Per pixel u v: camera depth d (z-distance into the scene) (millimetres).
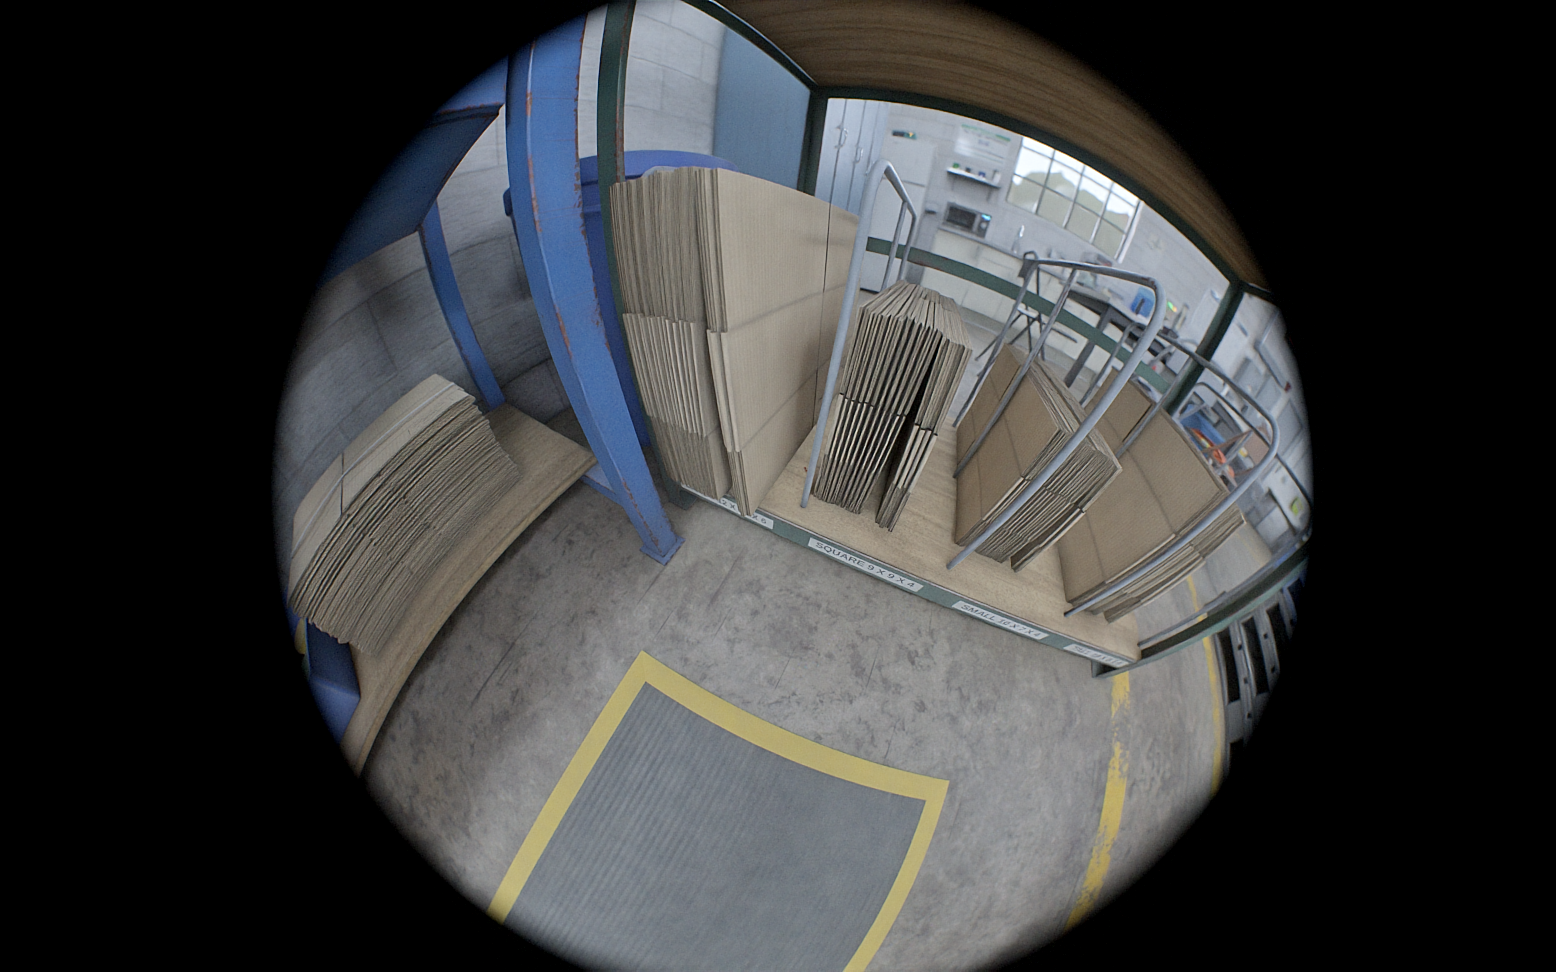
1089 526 438
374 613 149
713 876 204
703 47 314
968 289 2383
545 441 473
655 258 234
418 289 258
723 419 341
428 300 297
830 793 312
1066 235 1733
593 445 337
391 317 224
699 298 258
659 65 302
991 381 590
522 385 663
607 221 230
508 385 619
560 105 67
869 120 833
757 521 541
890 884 199
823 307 481
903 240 2184
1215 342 223
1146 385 697
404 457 194
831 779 328
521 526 356
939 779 326
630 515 461
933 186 2088
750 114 603
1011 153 1406
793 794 309
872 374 349
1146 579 291
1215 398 427
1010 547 448
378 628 152
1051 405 333
